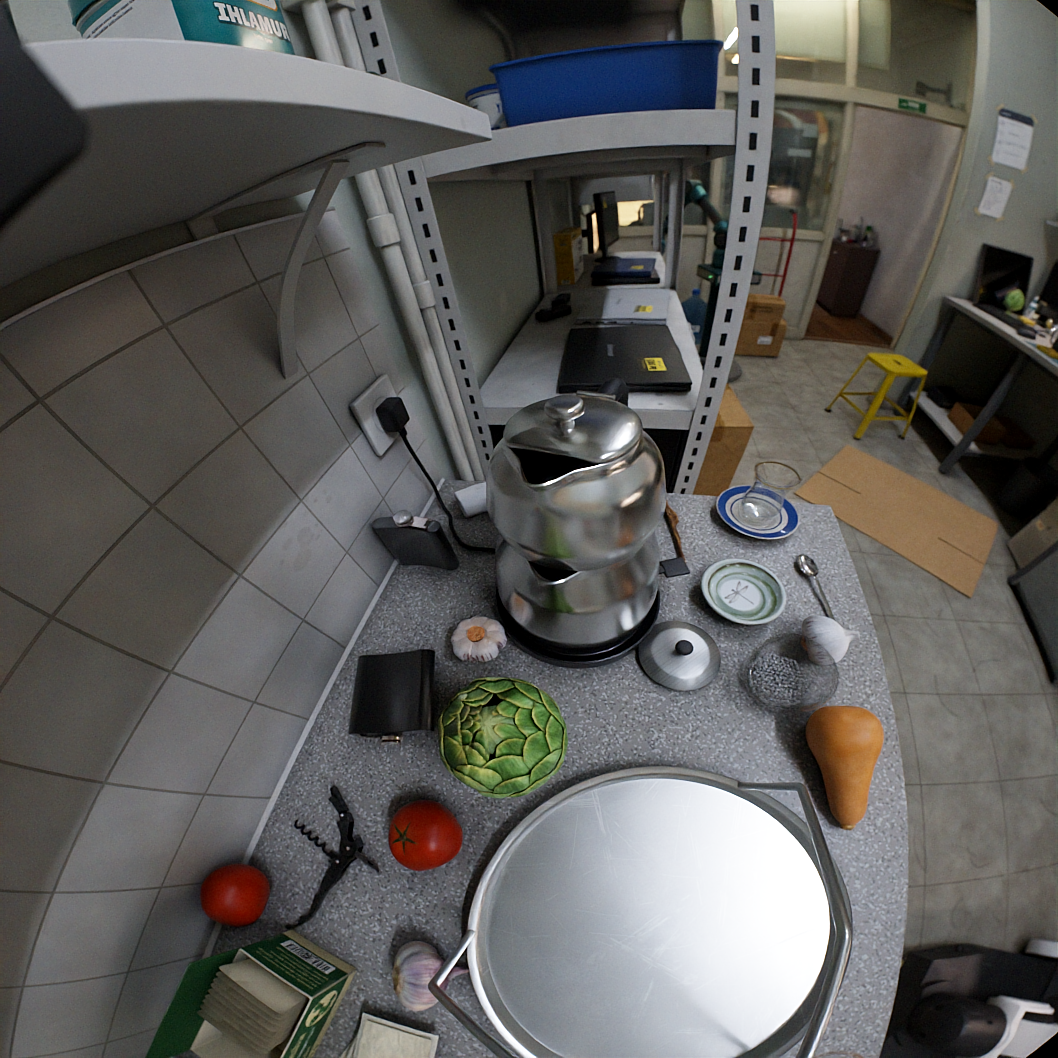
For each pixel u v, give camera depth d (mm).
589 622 317
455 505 601
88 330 160
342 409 394
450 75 442
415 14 307
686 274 2659
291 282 243
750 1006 146
